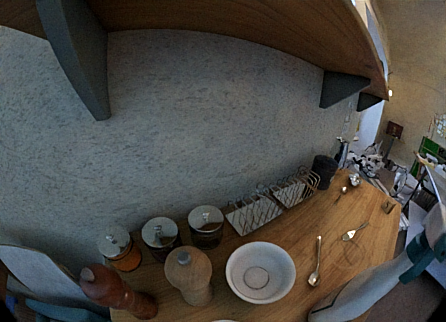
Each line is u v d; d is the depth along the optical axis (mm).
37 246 160
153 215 340
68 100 162
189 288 105
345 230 296
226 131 345
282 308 155
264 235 319
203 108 297
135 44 187
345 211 361
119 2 83
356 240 256
